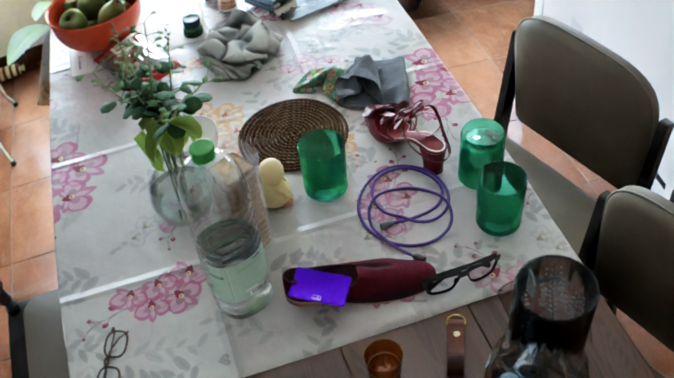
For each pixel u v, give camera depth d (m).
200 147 0.984
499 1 3.281
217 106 1.564
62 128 1.510
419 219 1.361
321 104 1.565
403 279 1.233
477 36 3.084
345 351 1.172
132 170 1.429
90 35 1.594
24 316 1.543
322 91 1.603
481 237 1.337
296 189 1.404
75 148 1.468
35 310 1.550
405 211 1.373
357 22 1.788
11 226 2.319
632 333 2.119
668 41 2.117
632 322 2.145
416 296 1.246
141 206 1.364
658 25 2.144
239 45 1.643
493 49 3.024
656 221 1.281
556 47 1.646
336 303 1.173
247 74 1.625
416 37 1.743
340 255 1.300
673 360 2.059
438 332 1.202
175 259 1.282
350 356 1.166
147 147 1.135
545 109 1.814
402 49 1.711
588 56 1.592
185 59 1.681
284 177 1.342
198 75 1.638
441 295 1.249
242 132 1.500
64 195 1.374
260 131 1.500
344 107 1.567
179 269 1.267
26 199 2.402
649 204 1.289
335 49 1.709
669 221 1.262
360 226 1.346
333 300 1.176
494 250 1.317
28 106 2.747
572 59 1.626
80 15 1.589
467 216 1.370
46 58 1.895
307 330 1.194
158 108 1.147
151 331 1.179
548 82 1.738
